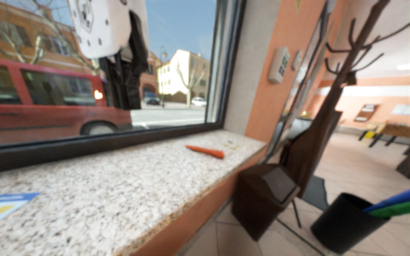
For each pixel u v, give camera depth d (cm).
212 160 32.9
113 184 21.0
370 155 281.8
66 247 12.1
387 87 452.4
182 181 23.4
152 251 39.6
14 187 18.5
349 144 367.5
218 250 63.9
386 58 327.2
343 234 71.9
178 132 48.3
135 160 29.2
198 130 57.2
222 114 67.6
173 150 36.9
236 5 48.4
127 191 19.7
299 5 52.4
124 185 21.0
